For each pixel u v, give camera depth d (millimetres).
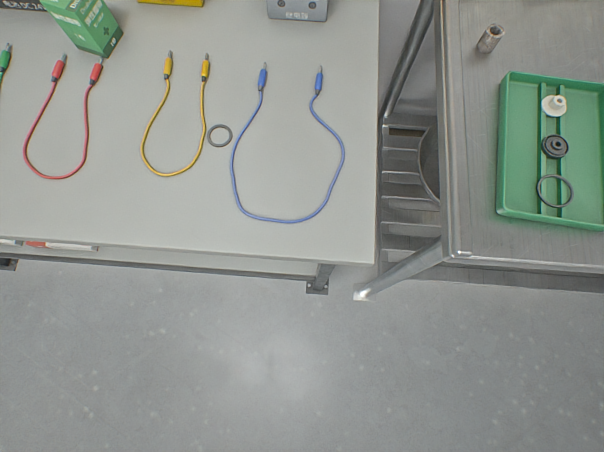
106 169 516
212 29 585
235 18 592
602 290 948
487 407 1142
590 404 1147
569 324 1214
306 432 1121
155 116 538
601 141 444
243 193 506
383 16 897
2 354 1182
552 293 1243
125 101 547
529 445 1114
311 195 506
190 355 1183
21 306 1225
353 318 1218
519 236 418
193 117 540
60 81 556
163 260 1027
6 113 540
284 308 1226
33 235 488
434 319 1217
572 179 434
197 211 499
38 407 1139
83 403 1142
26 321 1211
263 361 1179
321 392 1153
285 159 521
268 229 492
